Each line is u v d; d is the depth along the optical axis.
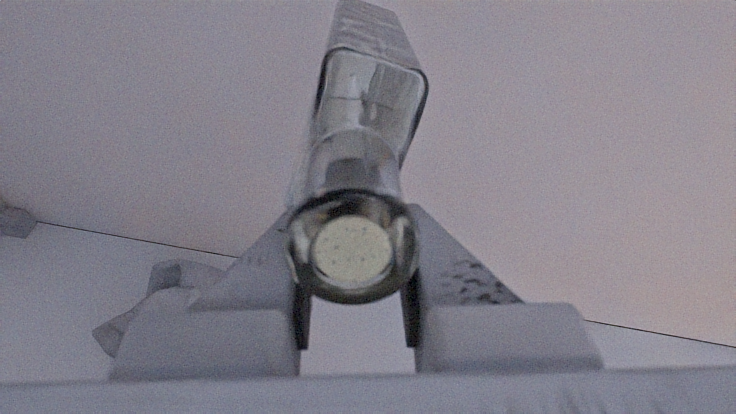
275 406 0.050
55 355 0.545
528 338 0.067
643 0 0.281
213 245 0.605
